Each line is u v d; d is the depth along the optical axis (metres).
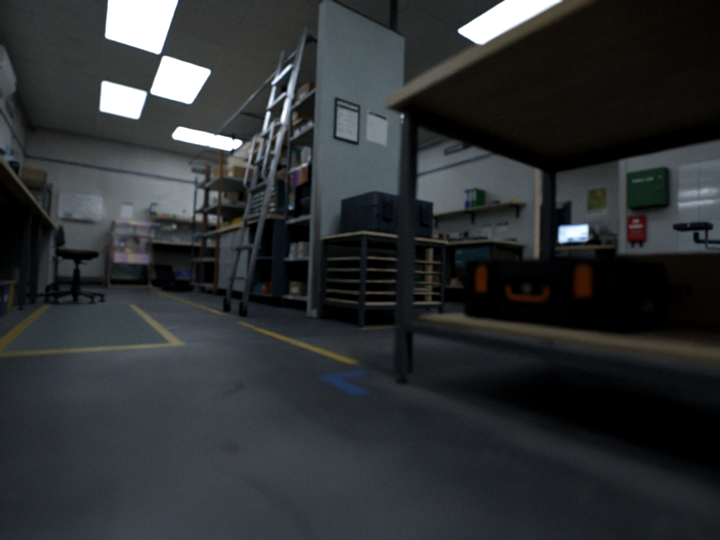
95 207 7.480
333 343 1.778
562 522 0.483
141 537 0.428
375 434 0.748
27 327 1.875
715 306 0.962
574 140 1.373
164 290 6.045
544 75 0.952
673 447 0.719
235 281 4.614
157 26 4.034
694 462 0.657
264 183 2.903
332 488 0.549
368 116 3.138
